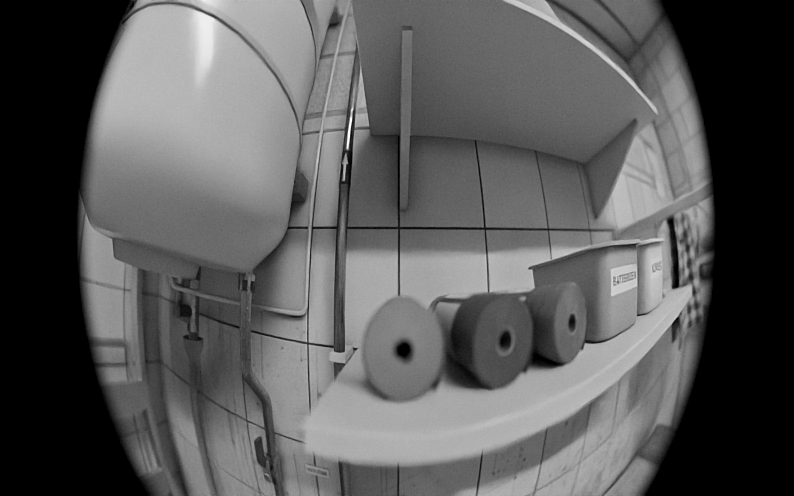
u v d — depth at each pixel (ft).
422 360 0.489
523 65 0.888
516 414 0.340
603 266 0.543
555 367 0.496
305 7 0.748
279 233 0.891
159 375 1.064
